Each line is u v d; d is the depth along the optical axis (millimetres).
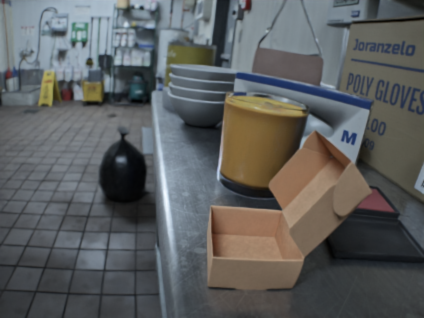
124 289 1136
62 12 4138
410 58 357
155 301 1102
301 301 175
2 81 3943
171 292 180
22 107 3957
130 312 1024
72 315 946
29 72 4411
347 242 239
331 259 220
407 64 364
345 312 165
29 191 1745
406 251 227
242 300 174
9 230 1332
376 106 442
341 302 174
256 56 733
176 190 309
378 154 438
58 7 4083
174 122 578
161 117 607
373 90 448
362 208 279
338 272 205
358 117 368
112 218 1635
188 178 341
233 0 2858
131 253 1369
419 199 344
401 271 205
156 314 1036
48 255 1232
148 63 4541
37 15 4043
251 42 1946
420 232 266
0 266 1085
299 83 421
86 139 2857
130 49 4713
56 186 1871
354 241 241
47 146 2549
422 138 342
